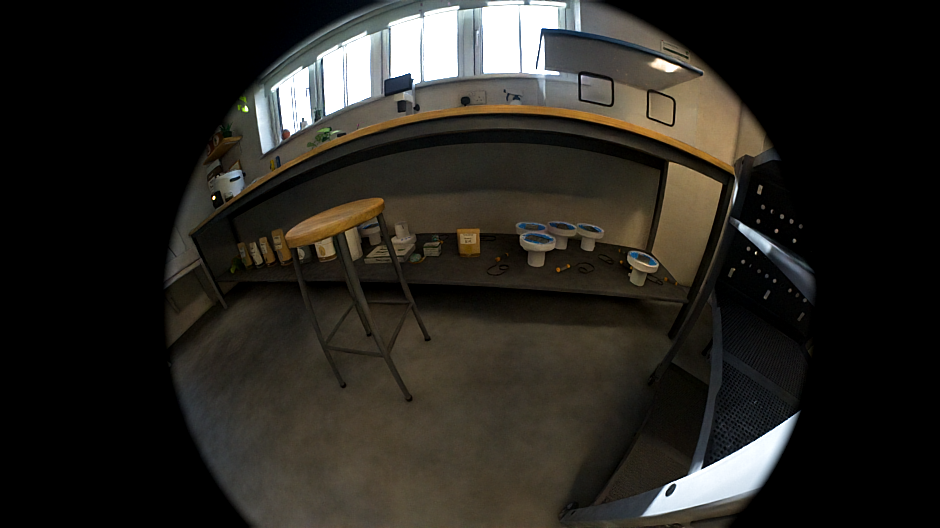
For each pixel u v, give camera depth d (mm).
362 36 576
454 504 470
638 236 1244
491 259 1061
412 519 416
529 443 634
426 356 932
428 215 1368
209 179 869
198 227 791
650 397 709
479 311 1163
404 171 1190
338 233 433
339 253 705
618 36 467
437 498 482
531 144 1029
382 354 632
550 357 920
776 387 169
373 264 1075
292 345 936
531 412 726
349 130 988
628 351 914
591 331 1030
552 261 1046
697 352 849
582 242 1160
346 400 730
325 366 852
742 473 57
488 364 901
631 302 1205
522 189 1206
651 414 526
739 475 58
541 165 1099
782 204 192
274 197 1277
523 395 784
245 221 1431
